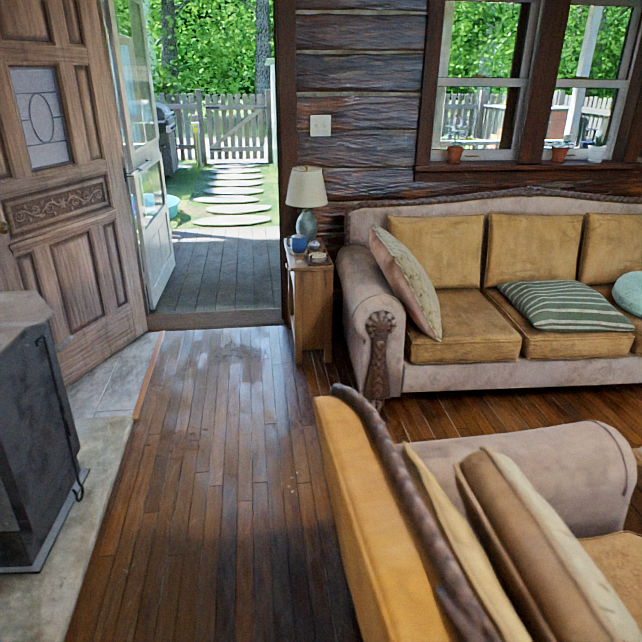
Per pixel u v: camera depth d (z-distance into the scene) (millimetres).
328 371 2852
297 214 3064
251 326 3341
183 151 9082
